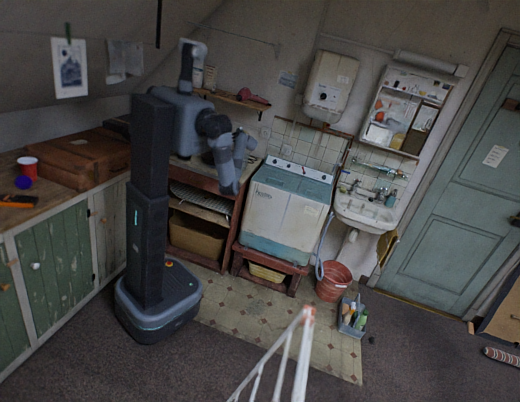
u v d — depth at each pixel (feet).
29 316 4.704
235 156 4.907
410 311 8.207
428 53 6.029
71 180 4.703
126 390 4.890
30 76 4.667
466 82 6.073
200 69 6.710
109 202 5.778
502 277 7.591
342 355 6.453
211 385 5.280
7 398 4.409
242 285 7.573
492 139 6.400
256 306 7.086
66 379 4.820
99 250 5.954
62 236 4.855
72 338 5.411
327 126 7.155
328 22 6.241
